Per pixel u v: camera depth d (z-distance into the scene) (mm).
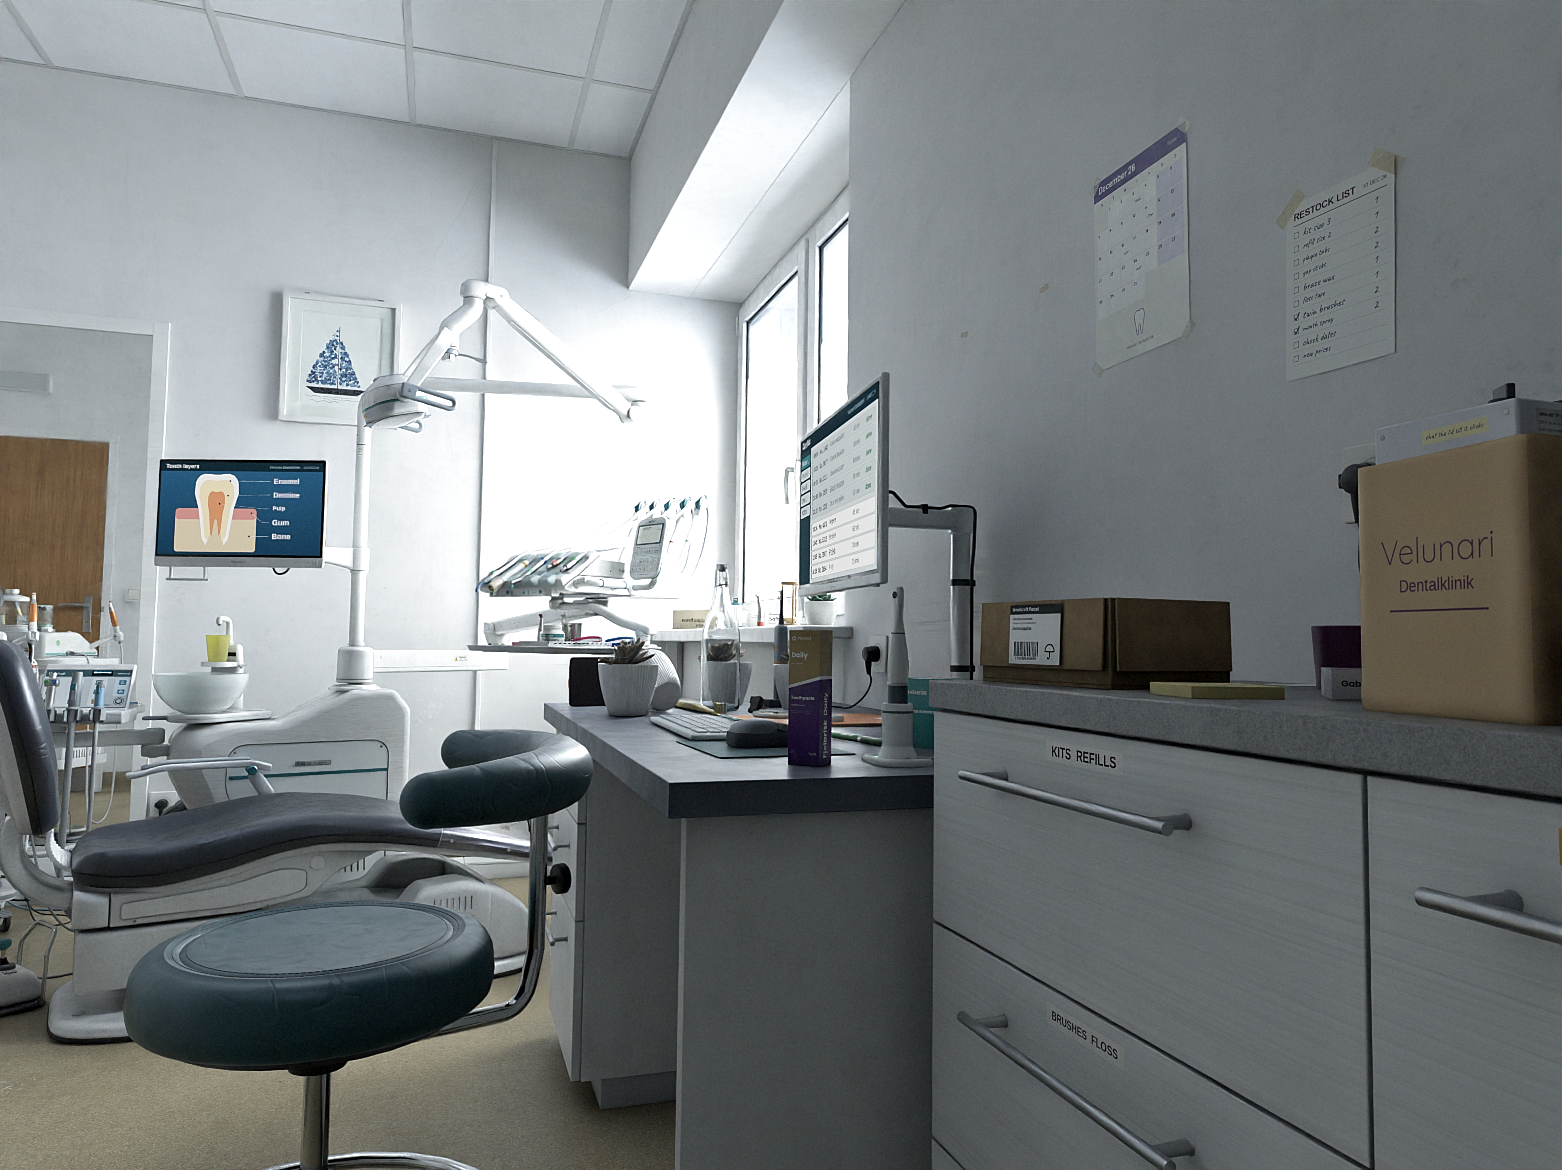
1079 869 878
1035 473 1755
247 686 3758
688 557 3442
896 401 2309
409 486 3967
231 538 2991
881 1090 1175
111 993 2471
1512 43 983
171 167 3766
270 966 1029
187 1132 1871
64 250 3646
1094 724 854
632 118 3963
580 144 4177
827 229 3364
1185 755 758
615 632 4186
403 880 2968
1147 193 1492
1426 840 572
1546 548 570
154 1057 2200
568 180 4219
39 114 3643
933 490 2120
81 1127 1885
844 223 3269
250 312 3824
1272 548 1248
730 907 1131
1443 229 1045
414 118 3979
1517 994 521
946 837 1108
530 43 3473
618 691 2007
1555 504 574
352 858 2604
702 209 3465
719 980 1123
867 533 1613
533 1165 1771
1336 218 1170
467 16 3326
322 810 2597
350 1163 1306
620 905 2006
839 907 1170
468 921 1191
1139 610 962
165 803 3624
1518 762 518
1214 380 1351
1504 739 526
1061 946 900
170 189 3761
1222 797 721
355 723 3141
